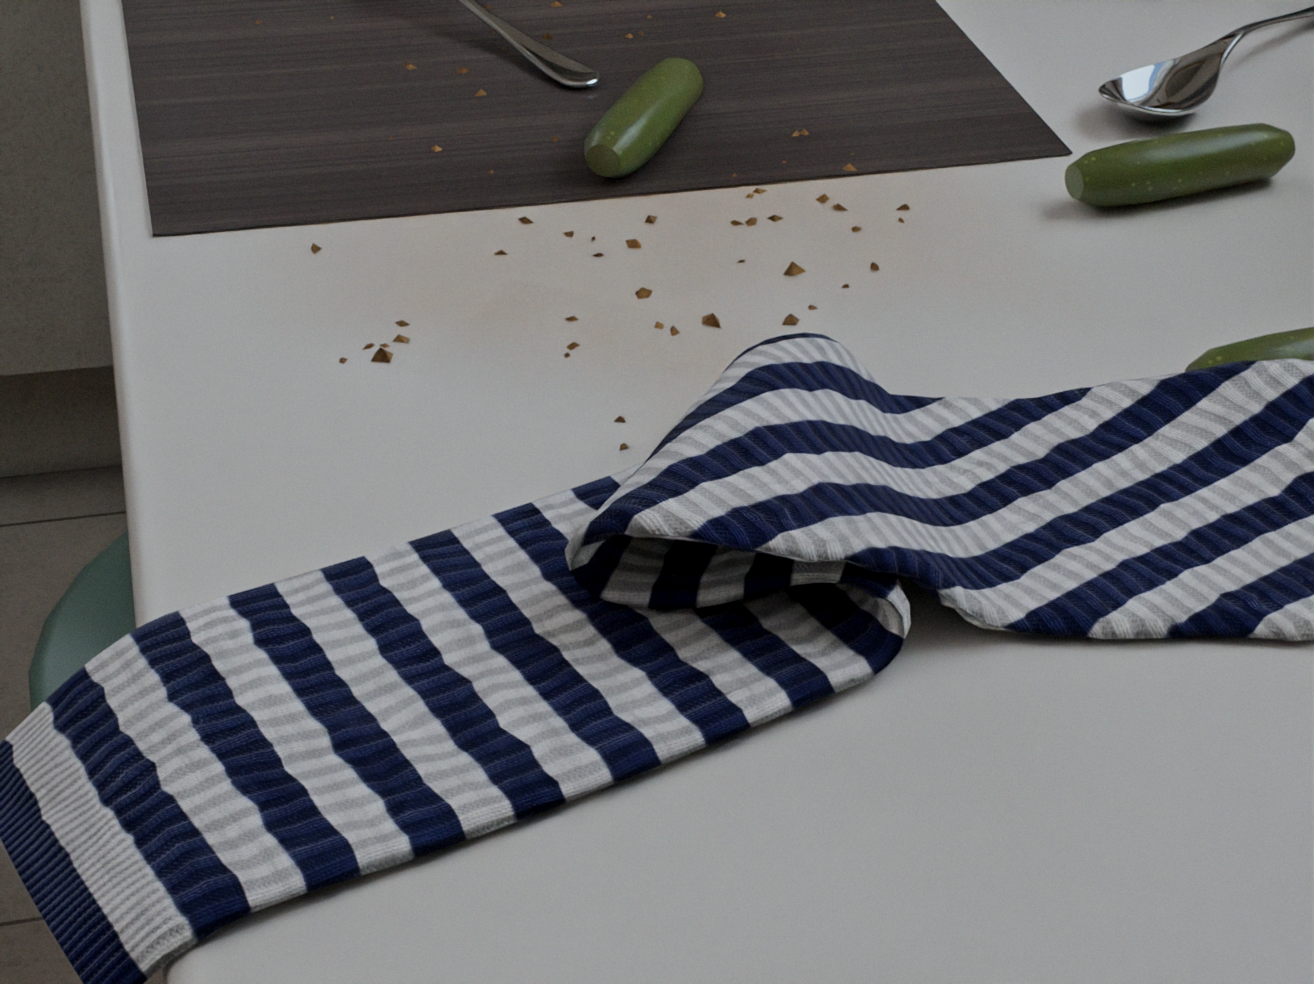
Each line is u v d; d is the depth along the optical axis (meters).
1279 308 0.547
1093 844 0.389
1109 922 0.374
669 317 0.541
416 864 0.382
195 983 0.360
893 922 0.373
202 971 0.362
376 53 0.667
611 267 0.561
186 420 0.499
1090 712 0.419
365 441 0.493
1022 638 0.437
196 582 0.449
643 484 0.430
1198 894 0.379
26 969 1.415
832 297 0.550
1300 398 0.488
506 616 0.432
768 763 0.405
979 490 0.471
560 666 0.420
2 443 1.855
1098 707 0.420
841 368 0.482
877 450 0.466
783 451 0.440
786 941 0.369
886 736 0.412
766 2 0.704
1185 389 0.493
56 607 0.944
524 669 0.419
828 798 0.398
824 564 0.425
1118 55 0.674
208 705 0.408
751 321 0.539
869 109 0.639
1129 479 0.475
